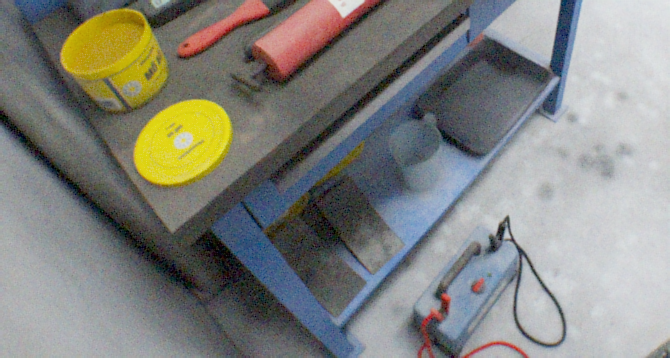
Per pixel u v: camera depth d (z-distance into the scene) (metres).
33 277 0.389
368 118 0.716
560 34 1.356
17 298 0.329
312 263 1.038
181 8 0.683
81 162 0.760
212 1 0.710
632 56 1.774
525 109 1.329
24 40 0.636
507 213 1.362
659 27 1.879
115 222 0.966
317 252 1.052
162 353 0.567
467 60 1.468
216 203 0.496
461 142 1.258
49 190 0.661
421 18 0.680
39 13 0.681
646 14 1.931
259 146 0.536
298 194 0.658
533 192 1.406
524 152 1.501
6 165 0.545
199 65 0.621
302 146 0.574
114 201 0.847
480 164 1.260
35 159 0.710
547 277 1.234
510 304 1.188
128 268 0.765
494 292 1.090
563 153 1.496
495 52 1.526
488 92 1.423
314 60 0.626
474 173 1.242
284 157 0.556
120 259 0.761
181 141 0.528
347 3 0.631
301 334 1.133
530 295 1.203
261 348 1.105
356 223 1.109
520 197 1.396
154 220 0.943
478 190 1.413
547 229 1.327
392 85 0.663
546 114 1.592
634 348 1.103
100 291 0.540
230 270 1.224
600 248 1.285
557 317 1.163
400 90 0.753
